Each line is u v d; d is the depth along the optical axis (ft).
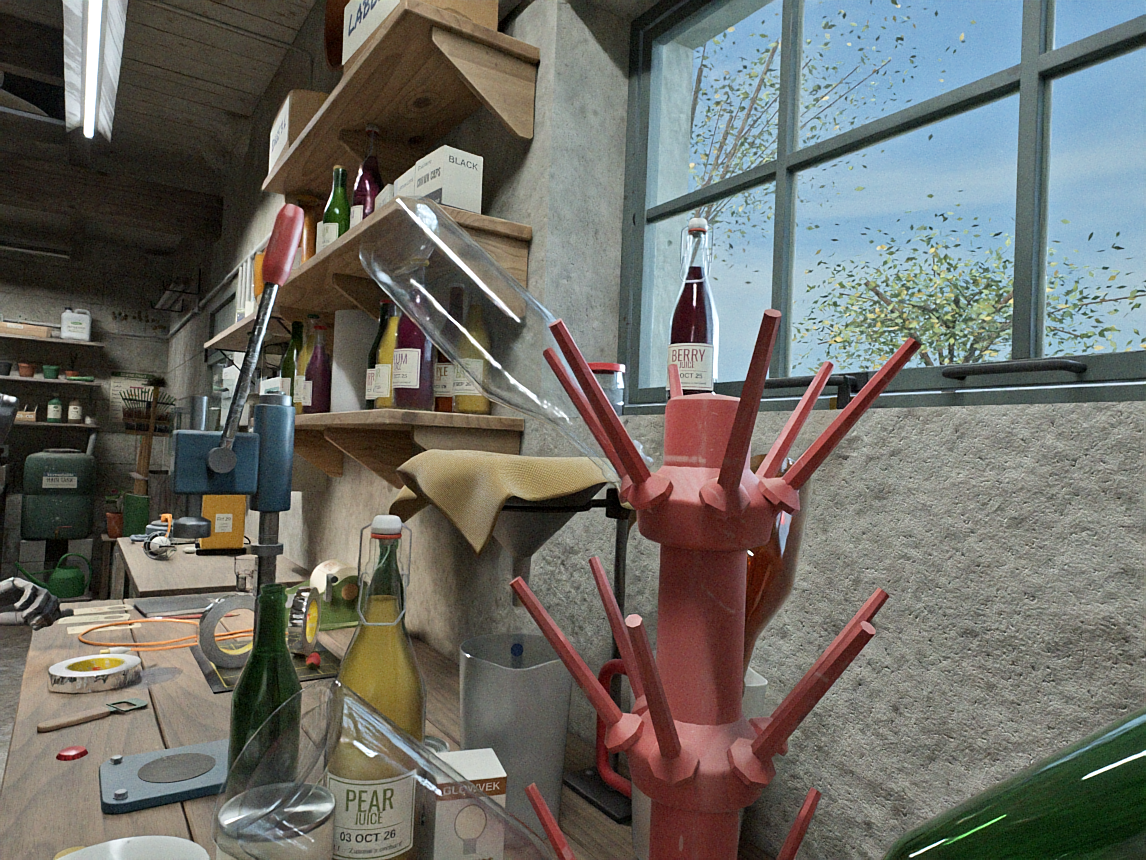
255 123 11.141
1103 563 1.771
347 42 4.501
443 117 4.849
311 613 4.647
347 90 4.540
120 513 18.301
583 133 4.097
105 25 7.407
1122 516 1.744
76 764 2.949
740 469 1.192
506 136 4.411
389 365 4.045
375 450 5.225
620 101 4.238
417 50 4.046
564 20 4.028
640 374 4.076
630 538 3.250
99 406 19.258
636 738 1.320
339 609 5.290
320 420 4.576
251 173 11.228
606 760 2.651
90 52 7.702
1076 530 1.820
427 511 5.111
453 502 2.317
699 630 1.293
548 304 3.971
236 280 11.879
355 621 5.356
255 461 2.941
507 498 2.165
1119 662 1.736
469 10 4.103
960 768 2.024
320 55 8.132
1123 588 1.736
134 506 14.263
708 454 1.301
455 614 4.664
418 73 4.294
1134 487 1.727
